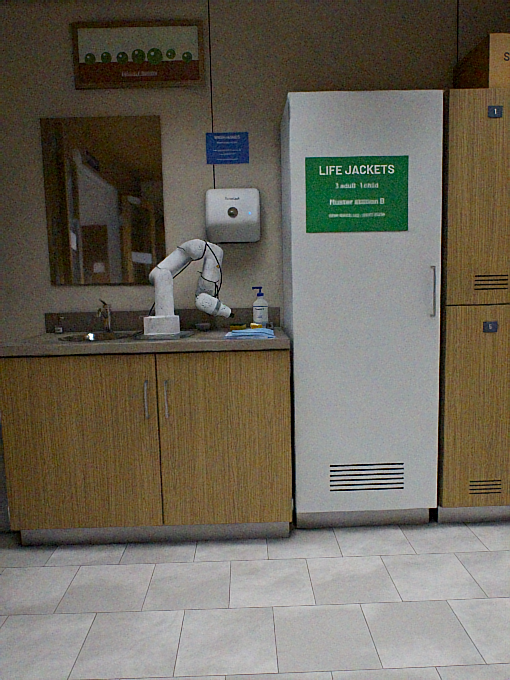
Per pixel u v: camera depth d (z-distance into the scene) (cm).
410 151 203.9
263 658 149.5
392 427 216.6
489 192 206.3
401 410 215.9
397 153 203.9
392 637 156.8
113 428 206.2
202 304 224.9
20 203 248.8
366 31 242.8
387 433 216.9
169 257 230.2
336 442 216.9
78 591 184.7
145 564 201.8
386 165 204.2
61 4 238.8
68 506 209.5
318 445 216.9
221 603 175.9
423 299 210.7
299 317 210.6
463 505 221.2
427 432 217.2
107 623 166.7
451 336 212.7
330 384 214.0
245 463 208.9
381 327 211.7
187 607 174.2
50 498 209.0
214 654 151.6
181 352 204.4
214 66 243.3
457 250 208.7
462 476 219.7
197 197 250.1
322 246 207.5
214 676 143.0
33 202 248.9
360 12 241.8
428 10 242.3
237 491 210.2
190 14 240.5
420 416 216.3
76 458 207.3
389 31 243.0
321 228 206.5
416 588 181.5
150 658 150.5
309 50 243.3
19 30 239.8
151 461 208.0
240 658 149.7
